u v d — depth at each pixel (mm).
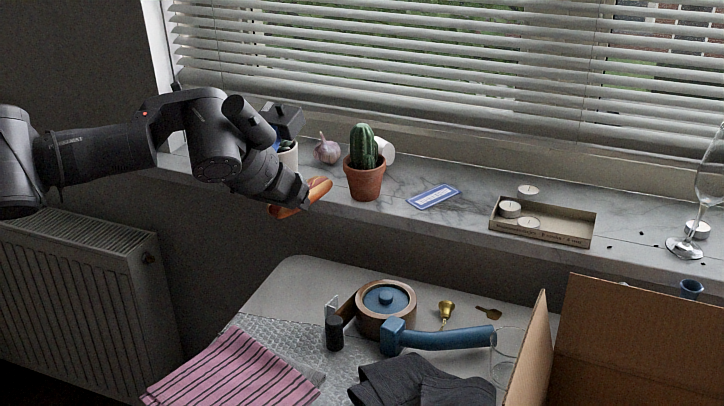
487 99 1127
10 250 1538
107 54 1308
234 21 1253
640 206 1163
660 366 759
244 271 1469
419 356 992
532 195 1176
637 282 1104
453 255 1224
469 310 1117
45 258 1501
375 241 1279
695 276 994
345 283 1186
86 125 1433
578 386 816
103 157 838
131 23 1247
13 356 1801
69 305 1557
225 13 1235
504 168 1281
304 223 1328
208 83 1324
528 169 1262
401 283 1095
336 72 1202
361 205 1185
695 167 1031
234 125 876
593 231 1091
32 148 826
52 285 1543
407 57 1135
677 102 1001
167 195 1443
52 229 1486
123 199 1507
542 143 1110
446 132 1275
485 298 1143
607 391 801
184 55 1356
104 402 1892
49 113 1460
